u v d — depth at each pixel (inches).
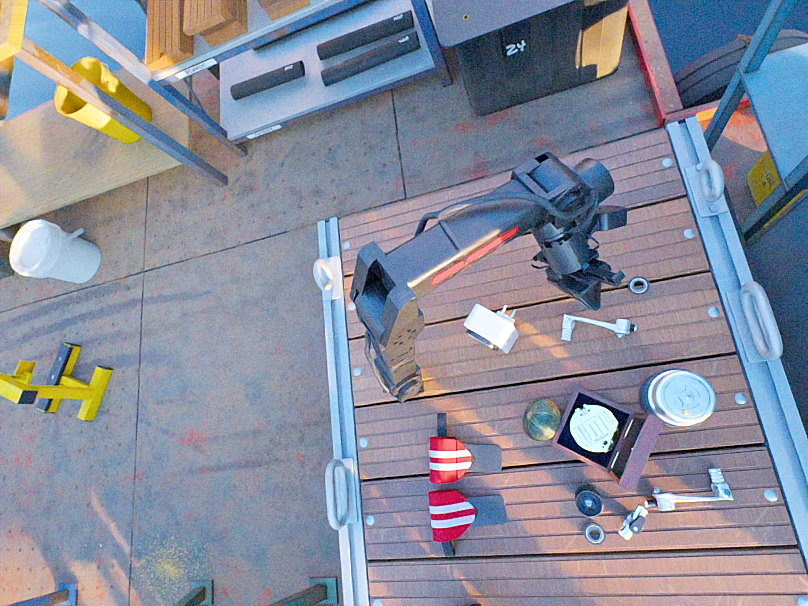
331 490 31.83
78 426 77.22
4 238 86.44
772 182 46.65
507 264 34.28
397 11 67.62
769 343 25.55
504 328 28.45
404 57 65.30
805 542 25.16
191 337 73.39
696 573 26.52
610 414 28.51
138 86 78.39
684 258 30.36
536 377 31.87
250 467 64.63
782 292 38.78
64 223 90.50
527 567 29.38
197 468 67.50
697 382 24.51
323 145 73.19
